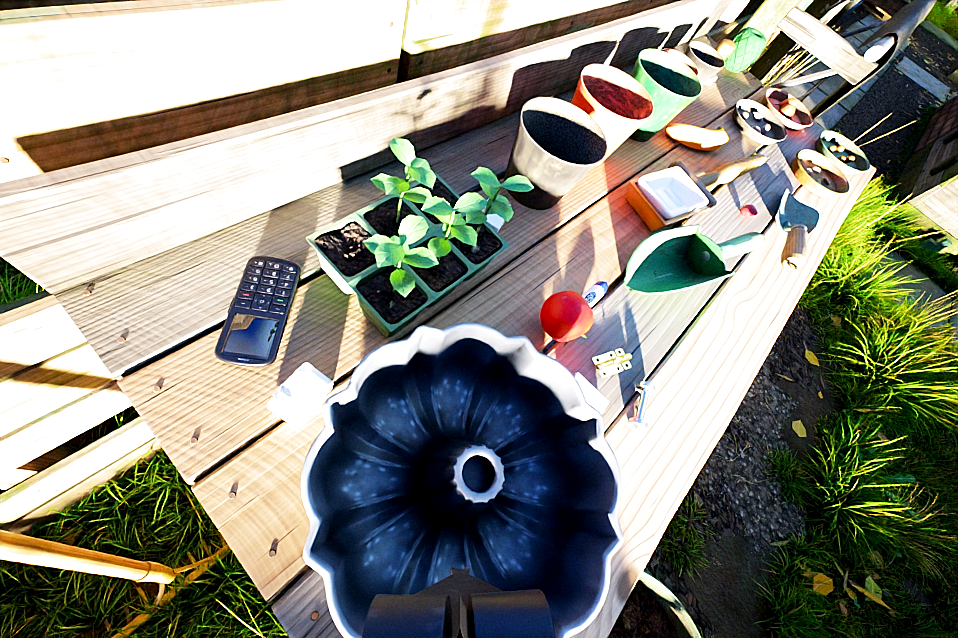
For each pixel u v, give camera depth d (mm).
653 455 478
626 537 423
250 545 328
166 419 350
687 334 582
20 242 315
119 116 357
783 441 1589
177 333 383
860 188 971
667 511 452
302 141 422
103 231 351
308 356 409
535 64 623
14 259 322
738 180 823
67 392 581
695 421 516
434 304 473
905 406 1801
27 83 304
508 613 98
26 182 298
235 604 893
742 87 1039
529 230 582
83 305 371
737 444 1516
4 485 685
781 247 756
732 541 1331
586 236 615
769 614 1254
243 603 896
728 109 968
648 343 551
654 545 429
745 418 1579
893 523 1465
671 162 782
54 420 609
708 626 1187
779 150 938
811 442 1630
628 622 900
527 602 100
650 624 912
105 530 894
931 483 1691
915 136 3560
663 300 598
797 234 693
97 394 629
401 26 485
